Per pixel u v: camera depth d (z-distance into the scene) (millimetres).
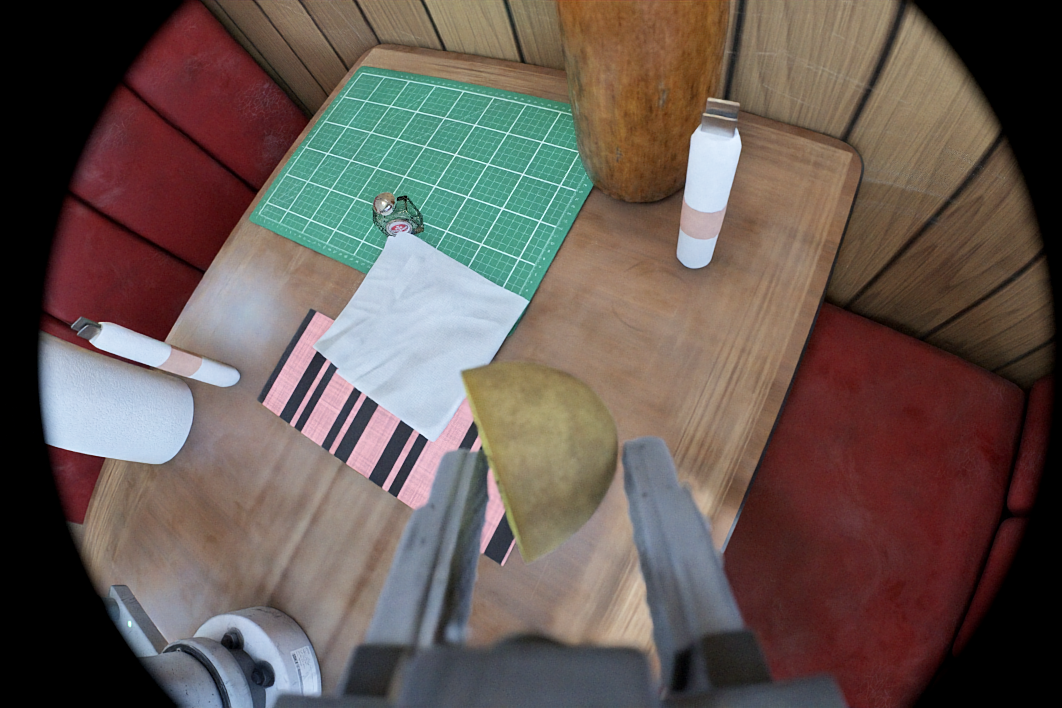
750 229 438
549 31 511
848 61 369
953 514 559
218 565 448
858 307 714
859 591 559
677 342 419
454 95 576
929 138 389
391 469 438
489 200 510
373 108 603
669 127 357
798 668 549
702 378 405
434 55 617
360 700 54
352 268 526
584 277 459
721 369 404
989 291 513
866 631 542
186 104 762
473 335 458
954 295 561
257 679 343
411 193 538
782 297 411
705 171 300
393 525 423
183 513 477
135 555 476
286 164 608
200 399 520
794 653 556
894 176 455
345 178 571
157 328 878
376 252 521
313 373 491
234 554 448
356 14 623
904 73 346
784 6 354
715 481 377
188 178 826
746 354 403
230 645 361
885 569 559
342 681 62
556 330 448
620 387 418
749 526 617
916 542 561
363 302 504
